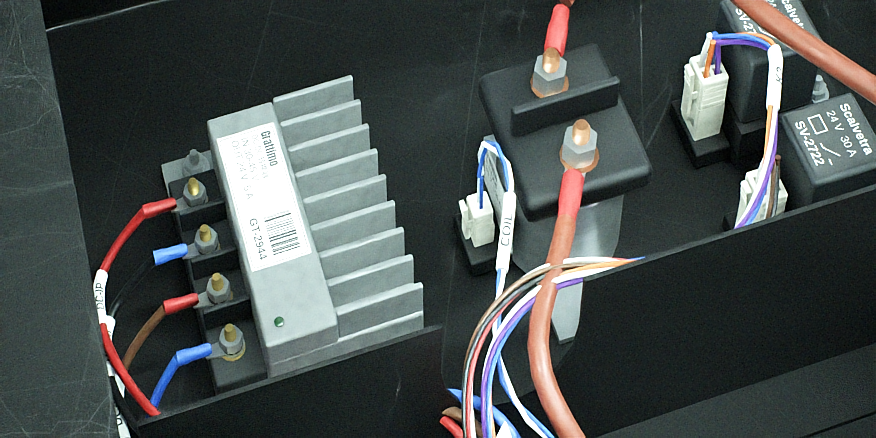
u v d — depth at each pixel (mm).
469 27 590
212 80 576
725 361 486
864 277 481
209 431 421
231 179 509
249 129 521
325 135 529
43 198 417
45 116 432
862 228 462
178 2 598
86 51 584
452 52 583
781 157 513
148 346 512
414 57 582
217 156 515
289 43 586
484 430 445
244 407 419
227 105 569
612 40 586
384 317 486
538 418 472
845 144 502
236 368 489
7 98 436
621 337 458
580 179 482
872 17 591
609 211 504
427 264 529
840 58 484
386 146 558
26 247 408
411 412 447
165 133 562
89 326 394
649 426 492
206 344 489
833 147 501
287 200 504
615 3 597
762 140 545
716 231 536
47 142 427
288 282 486
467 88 573
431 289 524
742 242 447
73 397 382
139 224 521
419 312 490
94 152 557
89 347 390
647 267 439
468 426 439
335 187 517
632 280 441
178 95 572
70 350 390
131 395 501
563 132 499
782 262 460
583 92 495
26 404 382
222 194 520
